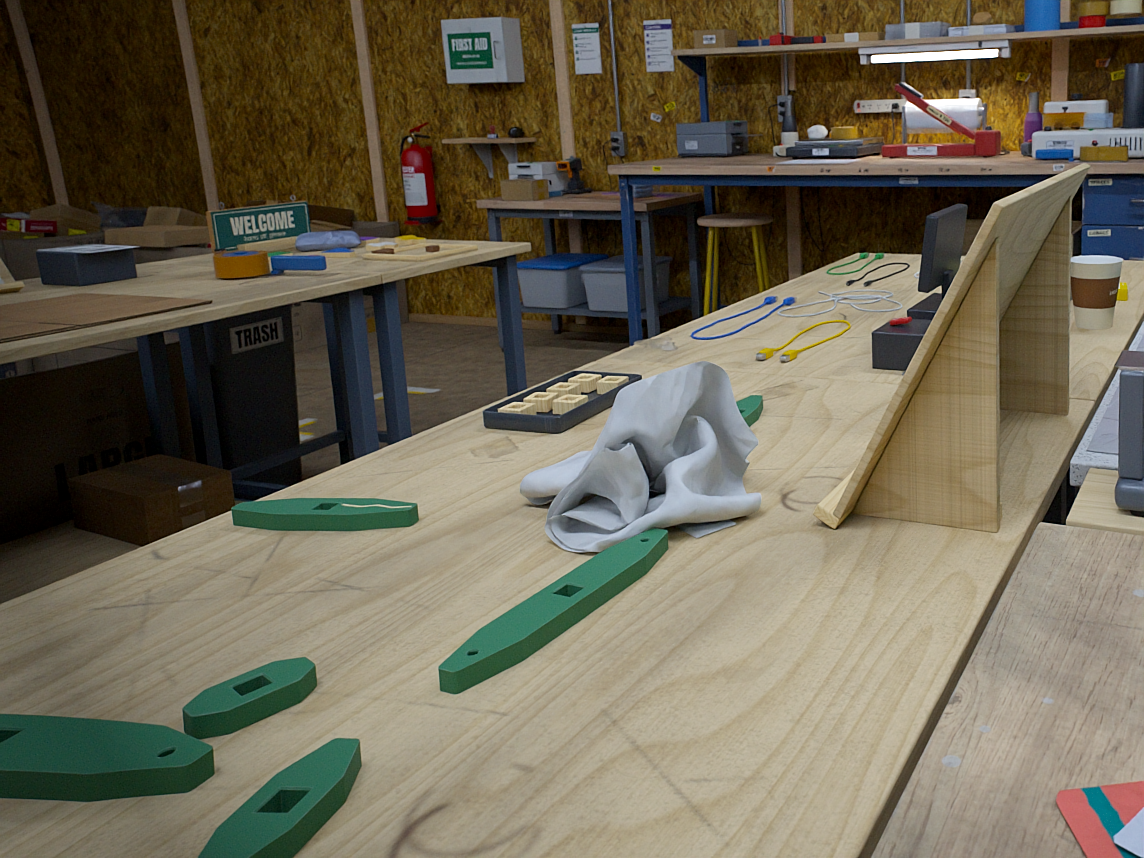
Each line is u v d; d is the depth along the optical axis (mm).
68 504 2715
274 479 3313
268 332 3248
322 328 5323
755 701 696
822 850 562
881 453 972
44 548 2505
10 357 1847
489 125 5454
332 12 5687
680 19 4944
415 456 1205
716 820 587
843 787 610
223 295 2297
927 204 4660
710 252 4442
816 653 752
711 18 4885
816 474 1102
